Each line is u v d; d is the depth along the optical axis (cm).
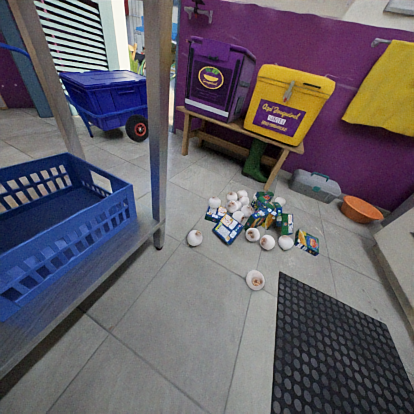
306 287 74.9
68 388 39.8
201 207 103.2
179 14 134.8
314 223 116.6
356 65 108.3
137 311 54.7
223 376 47.3
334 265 89.8
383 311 74.6
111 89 122.9
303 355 54.8
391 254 88.0
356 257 98.6
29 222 47.9
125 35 186.3
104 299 55.2
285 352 54.4
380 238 98.8
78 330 48.1
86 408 38.2
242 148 146.2
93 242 45.0
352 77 111.8
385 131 118.7
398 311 76.3
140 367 45.1
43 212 51.5
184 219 92.0
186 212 96.7
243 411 43.0
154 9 25.8
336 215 132.0
